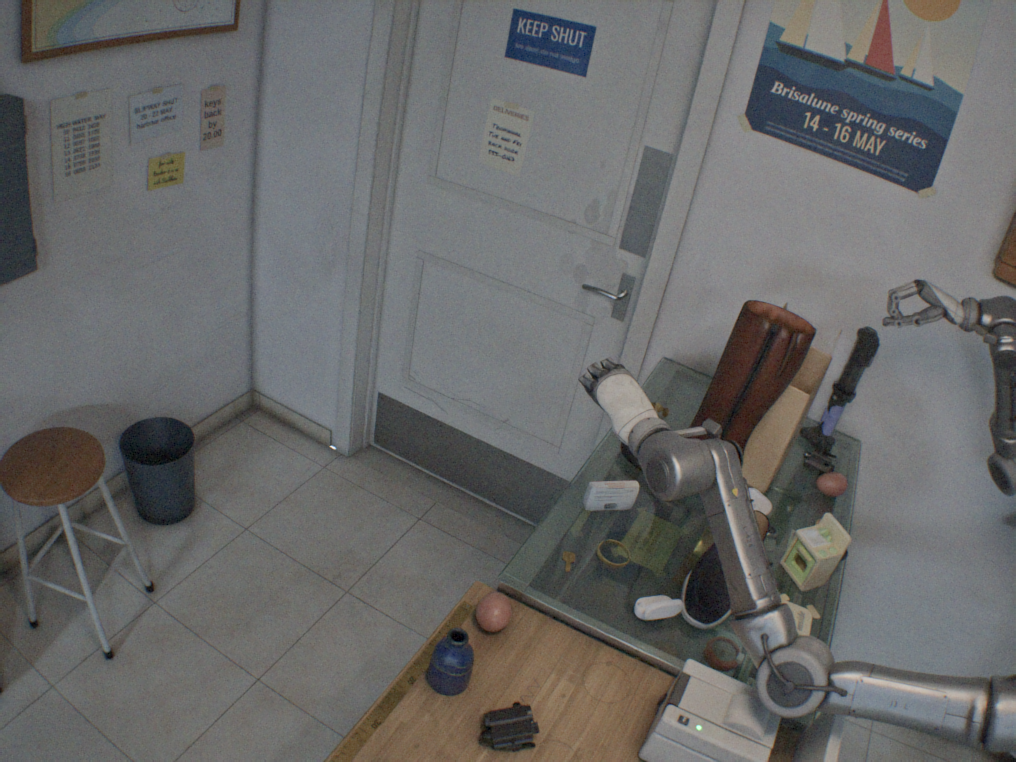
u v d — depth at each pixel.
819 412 1.918
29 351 1.908
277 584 2.307
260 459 2.798
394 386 2.782
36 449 1.730
